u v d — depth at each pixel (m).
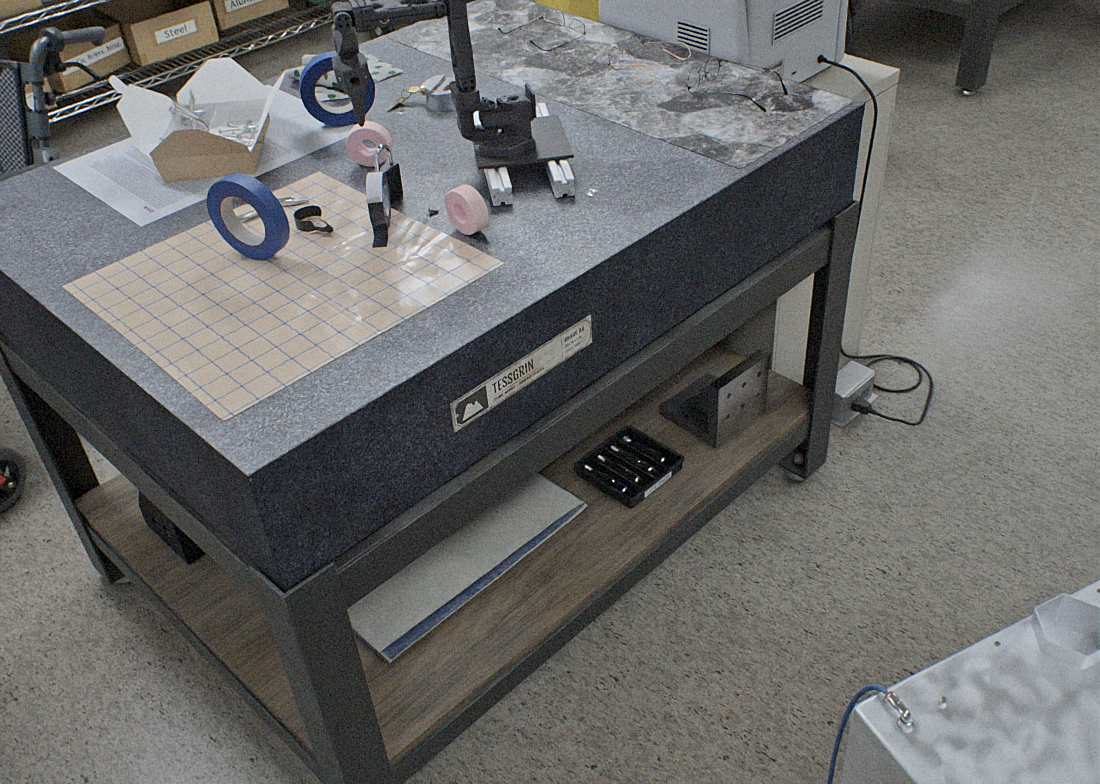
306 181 1.732
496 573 1.915
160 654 2.101
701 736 1.904
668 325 1.701
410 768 1.692
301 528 1.299
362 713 1.529
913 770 0.935
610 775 1.854
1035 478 2.356
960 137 3.602
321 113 1.861
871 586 2.146
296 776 1.882
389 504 1.397
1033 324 2.786
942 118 3.717
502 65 2.057
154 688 2.040
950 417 2.523
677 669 2.016
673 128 1.815
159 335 1.419
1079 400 2.548
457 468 1.467
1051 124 3.643
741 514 2.315
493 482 1.535
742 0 1.965
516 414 1.512
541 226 1.589
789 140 1.763
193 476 1.368
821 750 1.871
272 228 1.495
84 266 1.565
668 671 2.013
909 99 3.845
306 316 1.437
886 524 2.272
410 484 1.410
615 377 1.660
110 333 1.430
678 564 2.215
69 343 1.491
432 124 1.874
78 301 1.493
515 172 1.723
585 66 2.034
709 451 2.153
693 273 1.691
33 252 1.602
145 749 1.938
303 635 1.368
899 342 2.754
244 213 1.661
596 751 1.891
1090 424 2.481
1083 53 4.078
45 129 2.312
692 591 2.158
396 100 1.948
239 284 1.505
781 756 1.866
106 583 2.250
